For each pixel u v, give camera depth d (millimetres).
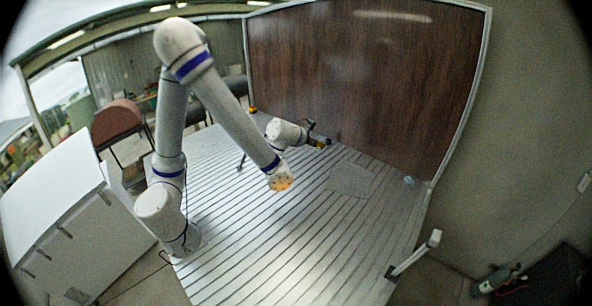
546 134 320
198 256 609
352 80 1014
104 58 2973
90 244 686
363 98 1022
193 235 624
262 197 899
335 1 796
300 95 1381
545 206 361
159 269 1125
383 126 1011
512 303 377
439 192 977
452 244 999
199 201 862
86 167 750
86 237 660
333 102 1196
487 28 349
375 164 1104
